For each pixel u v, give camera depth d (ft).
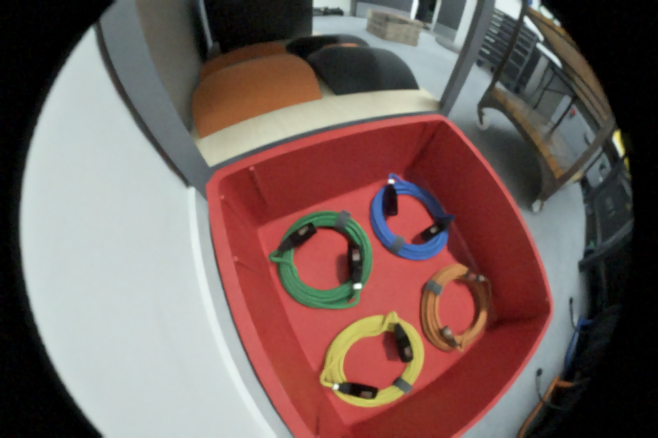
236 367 0.482
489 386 0.375
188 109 0.918
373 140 0.801
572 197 1.459
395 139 0.851
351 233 0.958
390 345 0.786
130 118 0.322
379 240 1.005
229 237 0.550
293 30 1.500
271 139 0.781
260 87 0.802
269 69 0.790
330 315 0.847
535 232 1.086
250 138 0.786
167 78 0.581
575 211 1.316
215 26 1.052
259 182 0.724
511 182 1.302
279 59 0.804
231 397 0.387
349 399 0.649
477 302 0.844
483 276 0.830
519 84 2.782
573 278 0.847
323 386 0.695
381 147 0.867
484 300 0.812
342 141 0.736
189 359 0.336
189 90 0.957
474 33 0.414
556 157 0.758
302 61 0.868
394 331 0.750
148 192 0.427
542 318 0.431
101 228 0.203
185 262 0.553
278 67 0.801
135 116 0.350
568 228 1.143
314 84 0.894
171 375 0.239
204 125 0.780
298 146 0.676
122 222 0.282
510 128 1.827
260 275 0.720
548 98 2.219
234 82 0.754
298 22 1.422
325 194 1.026
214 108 0.765
